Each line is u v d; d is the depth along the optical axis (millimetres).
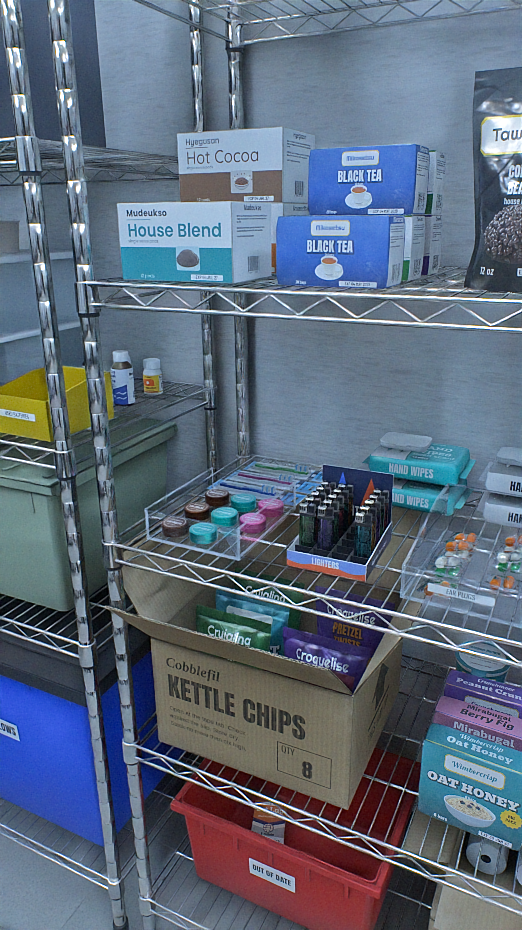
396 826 1179
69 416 1058
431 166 866
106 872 1482
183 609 1151
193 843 1265
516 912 886
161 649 1067
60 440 982
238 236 824
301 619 1300
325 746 983
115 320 1437
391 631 833
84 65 1076
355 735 978
